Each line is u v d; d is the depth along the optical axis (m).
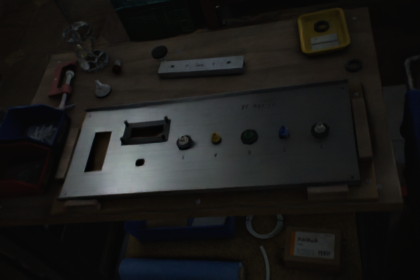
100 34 2.784
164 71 1.140
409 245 1.562
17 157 1.098
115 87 1.184
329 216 1.463
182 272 1.410
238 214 0.892
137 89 1.157
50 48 2.834
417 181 1.330
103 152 1.041
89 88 1.210
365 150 0.832
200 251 1.510
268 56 1.101
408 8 2.219
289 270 1.395
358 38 1.056
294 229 1.393
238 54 1.134
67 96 1.208
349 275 1.340
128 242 1.605
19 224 1.025
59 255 1.211
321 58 1.050
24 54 2.868
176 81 1.136
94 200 0.931
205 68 1.106
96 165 1.023
